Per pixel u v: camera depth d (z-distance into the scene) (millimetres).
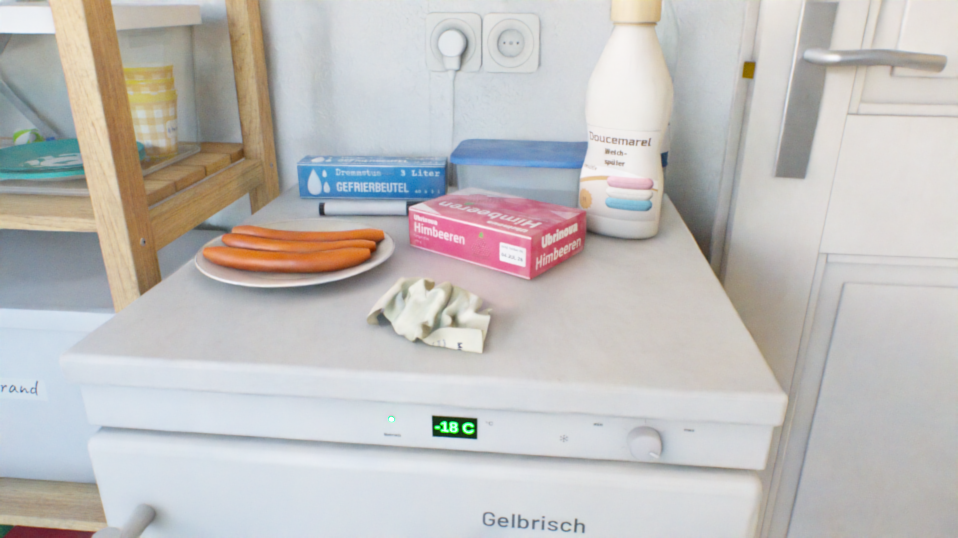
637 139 743
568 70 979
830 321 940
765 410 483
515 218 705
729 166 887
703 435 509
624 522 532
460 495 538
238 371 515
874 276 910
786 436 1004
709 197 1028
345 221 788
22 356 826
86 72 624
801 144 838
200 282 660
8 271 898
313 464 542
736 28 937
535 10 953
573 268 701
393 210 856
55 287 850
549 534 543
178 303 615
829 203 867
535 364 517
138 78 876
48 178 796
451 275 681
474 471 530
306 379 511
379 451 543
